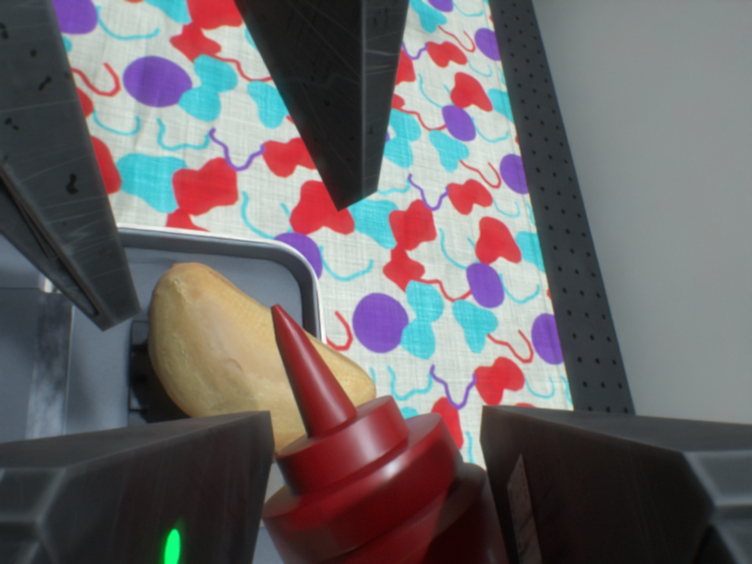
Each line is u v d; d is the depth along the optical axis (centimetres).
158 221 42.7
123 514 5.5
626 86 64.6
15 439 30.8
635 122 62.9
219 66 50.9
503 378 52.3
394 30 11.8
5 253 34.4
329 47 12.0
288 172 50.0
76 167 8.2
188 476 7.4
